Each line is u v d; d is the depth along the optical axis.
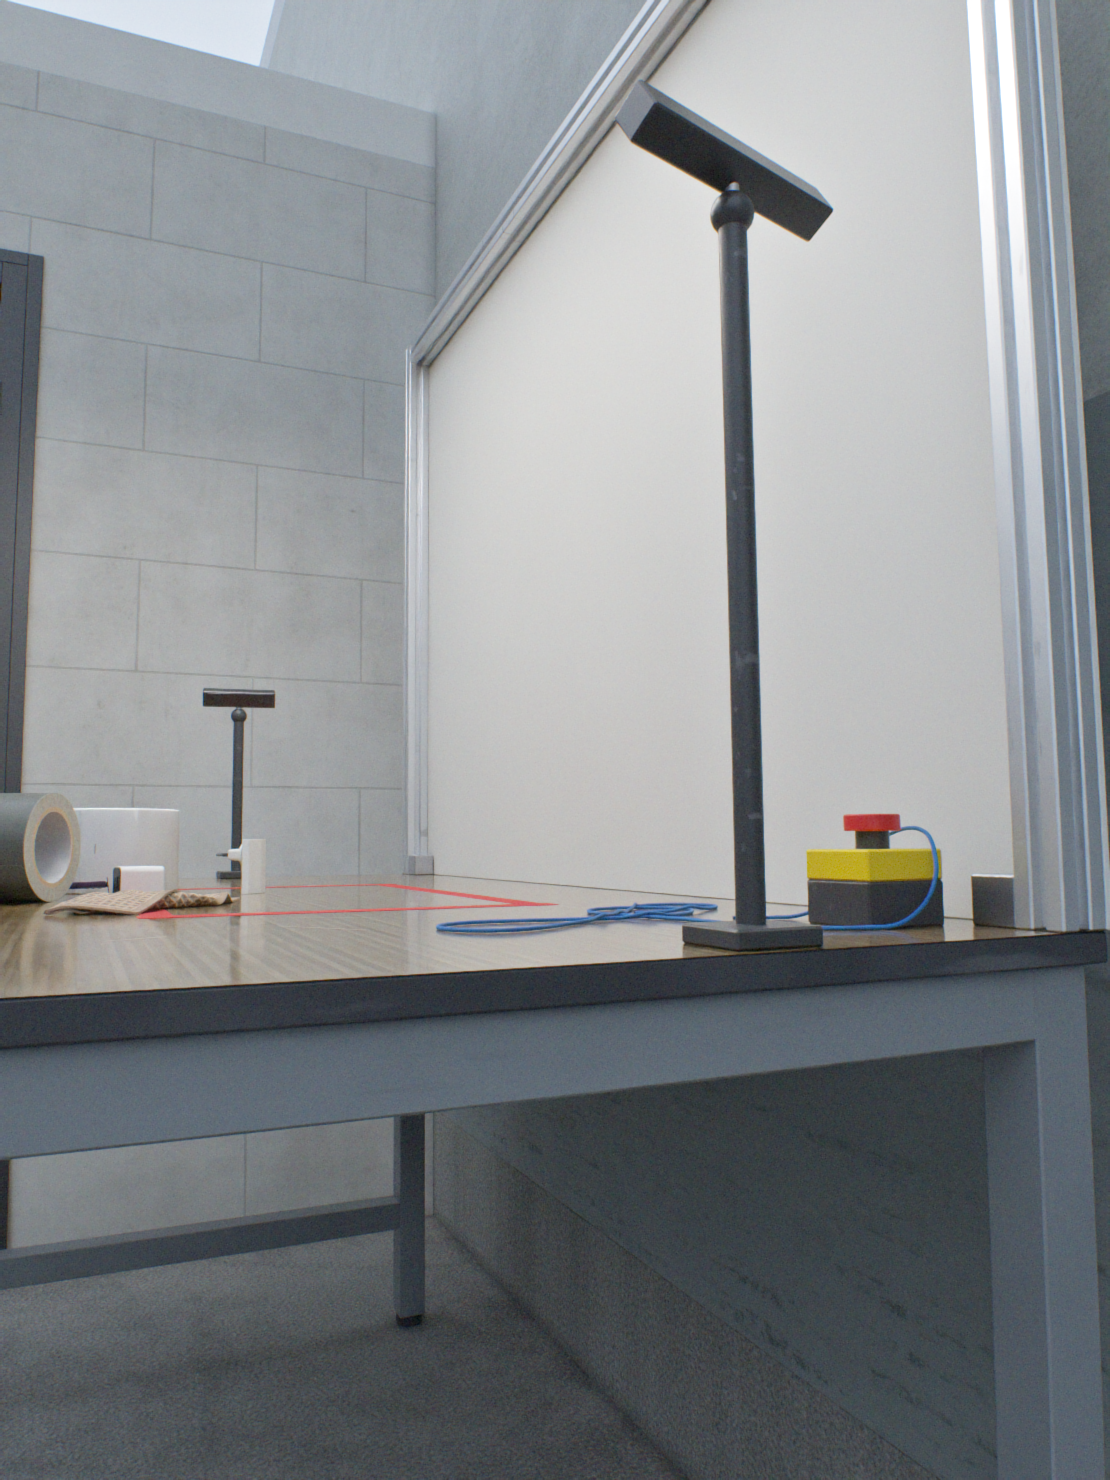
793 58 1.039
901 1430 1.081
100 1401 1.656
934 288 0.857
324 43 4.207
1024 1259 0.678
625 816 1.310
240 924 0.815
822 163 0.993
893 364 0.898
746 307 0.659
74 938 0.702
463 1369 1.758
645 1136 1.587
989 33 0.764
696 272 1.195
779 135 1.057
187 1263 2.210
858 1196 1.154
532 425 1.619
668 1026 0.569
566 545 1.492
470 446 1.874
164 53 2.482
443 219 2.659
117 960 0.570
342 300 2.606
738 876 0.629
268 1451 1.519
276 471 2.504
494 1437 1.554
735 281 0.658
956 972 0.640
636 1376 1.588
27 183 2.335
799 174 1.025
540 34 2.102
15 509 2.261
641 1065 0.560
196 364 2.451
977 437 0.811
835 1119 1.193
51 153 2.361
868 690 0.916
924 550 0.859
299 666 2.486
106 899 0.954
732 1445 1.355
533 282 1.633
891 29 0.910
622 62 1.289
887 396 0.904
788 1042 0.599
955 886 0.818
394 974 0.504
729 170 0.660
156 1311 1.981
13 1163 2.161
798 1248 1.246
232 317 2.494
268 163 2.561
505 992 0.522
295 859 2.444
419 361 2.115
